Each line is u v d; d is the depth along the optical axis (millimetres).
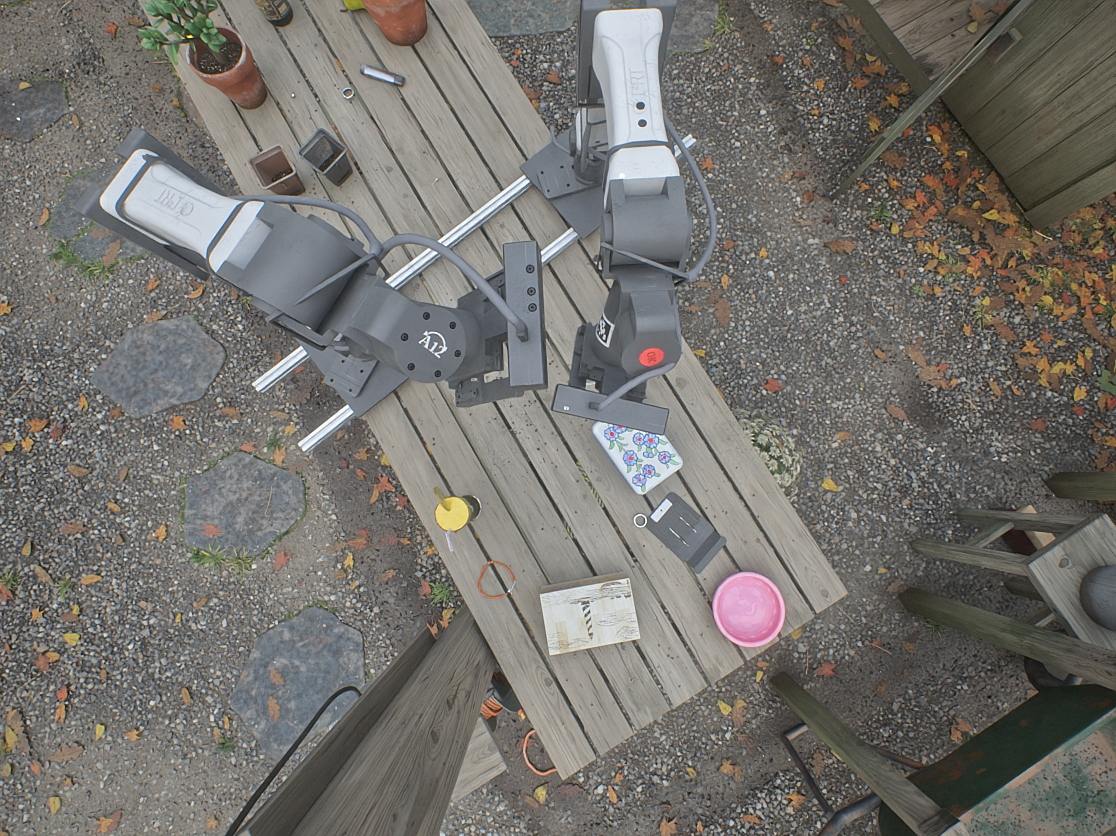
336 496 1636
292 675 1554
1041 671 1448
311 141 869
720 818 1503
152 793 1511
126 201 383
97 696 1553
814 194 1789
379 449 1660
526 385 377
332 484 1640
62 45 1868
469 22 974
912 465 1654
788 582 828
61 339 1712
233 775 1520
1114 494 1456
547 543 836
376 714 592
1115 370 1696
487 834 1496
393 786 414
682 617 820
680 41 1869
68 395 1686
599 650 812
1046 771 1188
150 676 1560
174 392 1678
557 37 1876
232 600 1594
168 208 366
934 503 1642
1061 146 1580
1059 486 1605
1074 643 1079
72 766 1522
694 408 868
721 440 861
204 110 947
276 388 1686
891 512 1634
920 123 1835
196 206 358
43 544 1616
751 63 1864
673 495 846
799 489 1647
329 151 908
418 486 849
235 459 1647
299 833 387
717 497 847
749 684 1559
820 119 1828
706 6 1891
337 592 1594
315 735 1531
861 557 1609
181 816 1501
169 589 1593
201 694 1556
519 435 861
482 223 909
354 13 977
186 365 1692
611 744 792
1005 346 1716
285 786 421
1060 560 1193
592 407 466
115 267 1746
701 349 1708
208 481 1637
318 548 1612
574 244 910
